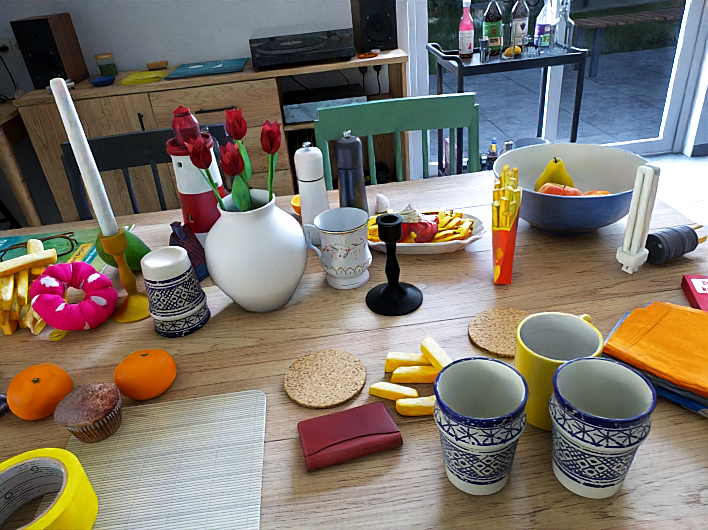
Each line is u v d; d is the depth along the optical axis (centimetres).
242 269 71.0
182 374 68.2
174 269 71.1
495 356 65.7
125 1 240.5
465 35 242.6
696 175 283.7
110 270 93.9
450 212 91.6
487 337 68.0
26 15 239.6
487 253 87.1
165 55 253.2
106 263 89.8
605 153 95.7
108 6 240.9
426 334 70.6
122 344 74.9
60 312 74.5
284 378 64.9
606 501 47.9
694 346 60.0
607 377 48.7
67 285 78.2
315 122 127.7
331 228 83.1
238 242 70.9
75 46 233.1
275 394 63.5
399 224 70.9
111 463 56.2
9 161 222.4
